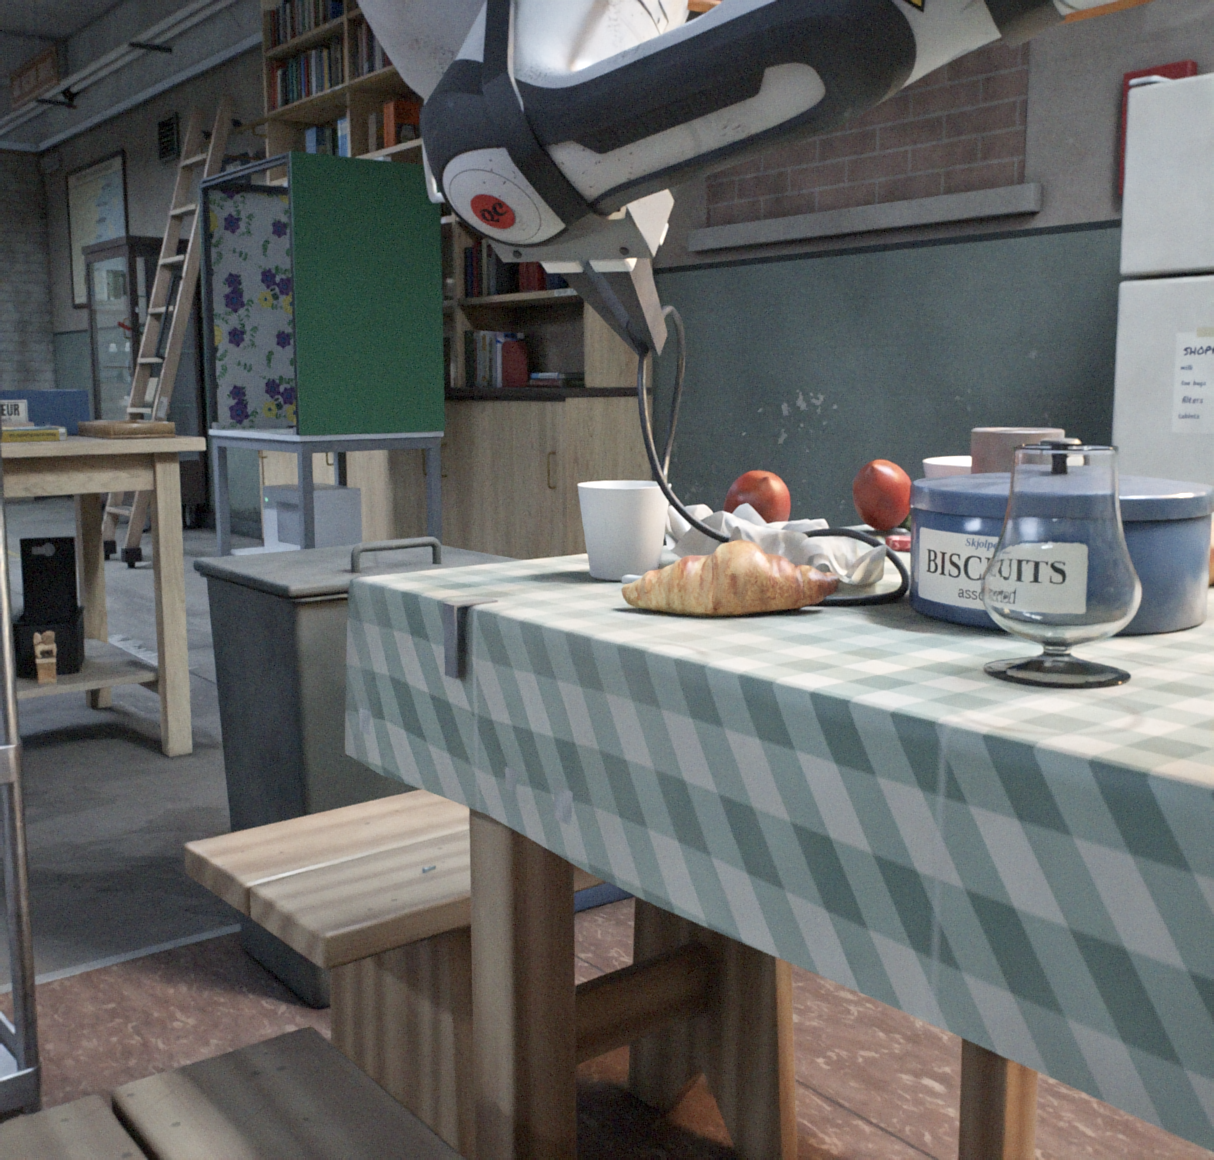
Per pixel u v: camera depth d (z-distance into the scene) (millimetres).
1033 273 3696
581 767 790
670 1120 1718
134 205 9301
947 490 808
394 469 5838
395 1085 1364
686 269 4827
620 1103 1759
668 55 573
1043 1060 554
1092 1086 537
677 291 4875
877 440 4188
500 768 871
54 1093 1792
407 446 5087
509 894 995
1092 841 527
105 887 2523
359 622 1010
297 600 1898
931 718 592
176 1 8394
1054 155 3615
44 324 11033
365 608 1001
